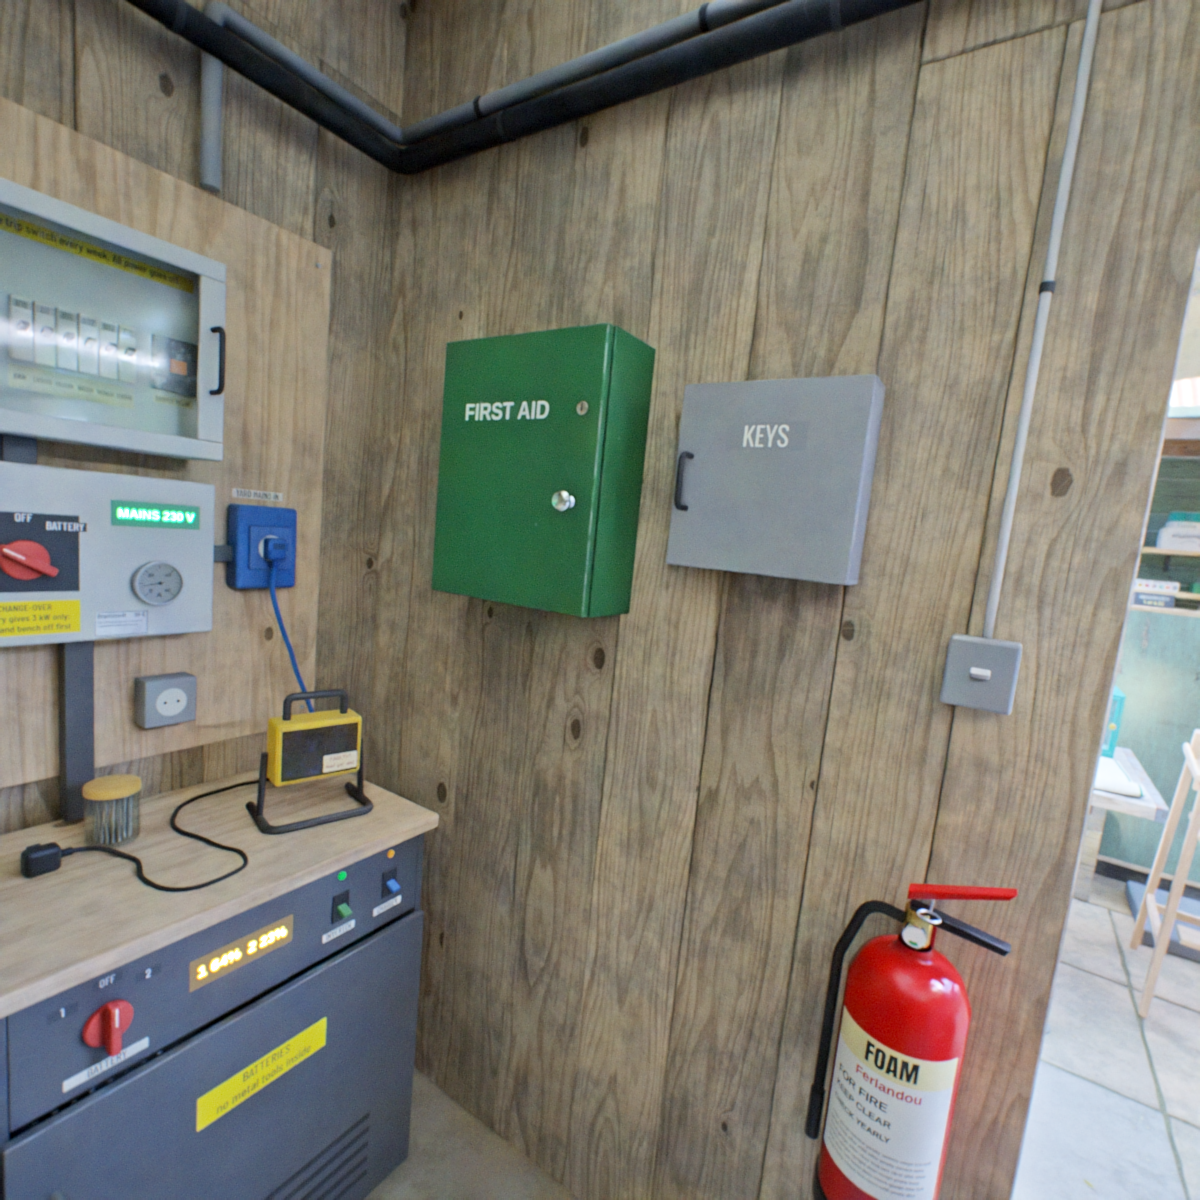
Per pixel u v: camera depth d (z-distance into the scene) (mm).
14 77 903
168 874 935
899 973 793
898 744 913
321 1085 1068
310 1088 1050
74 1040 768
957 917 882
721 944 1084
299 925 1008
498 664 1338
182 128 1078
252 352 1208
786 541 913
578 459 1017
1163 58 722
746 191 994
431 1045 1521
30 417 876
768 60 965
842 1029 847
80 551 964
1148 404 744
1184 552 4192
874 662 925
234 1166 954
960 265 841
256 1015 947
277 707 1355
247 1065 947
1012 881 844
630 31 1092
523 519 1087
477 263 1313
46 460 979
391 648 1529
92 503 968
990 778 852
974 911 870
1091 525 779
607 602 1084
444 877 1465
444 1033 1493
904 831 914
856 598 934
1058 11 771
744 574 1028
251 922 938
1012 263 809
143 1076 824
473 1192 1287
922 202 862
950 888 798
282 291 1237
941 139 846
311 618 1391
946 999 772
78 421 921
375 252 1410
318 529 1374
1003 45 803
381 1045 1171
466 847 1419
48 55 928
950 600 867
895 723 914
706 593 1066
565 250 1191
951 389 854
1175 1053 1853
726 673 1054
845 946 864
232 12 1067
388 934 1145
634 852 1172
